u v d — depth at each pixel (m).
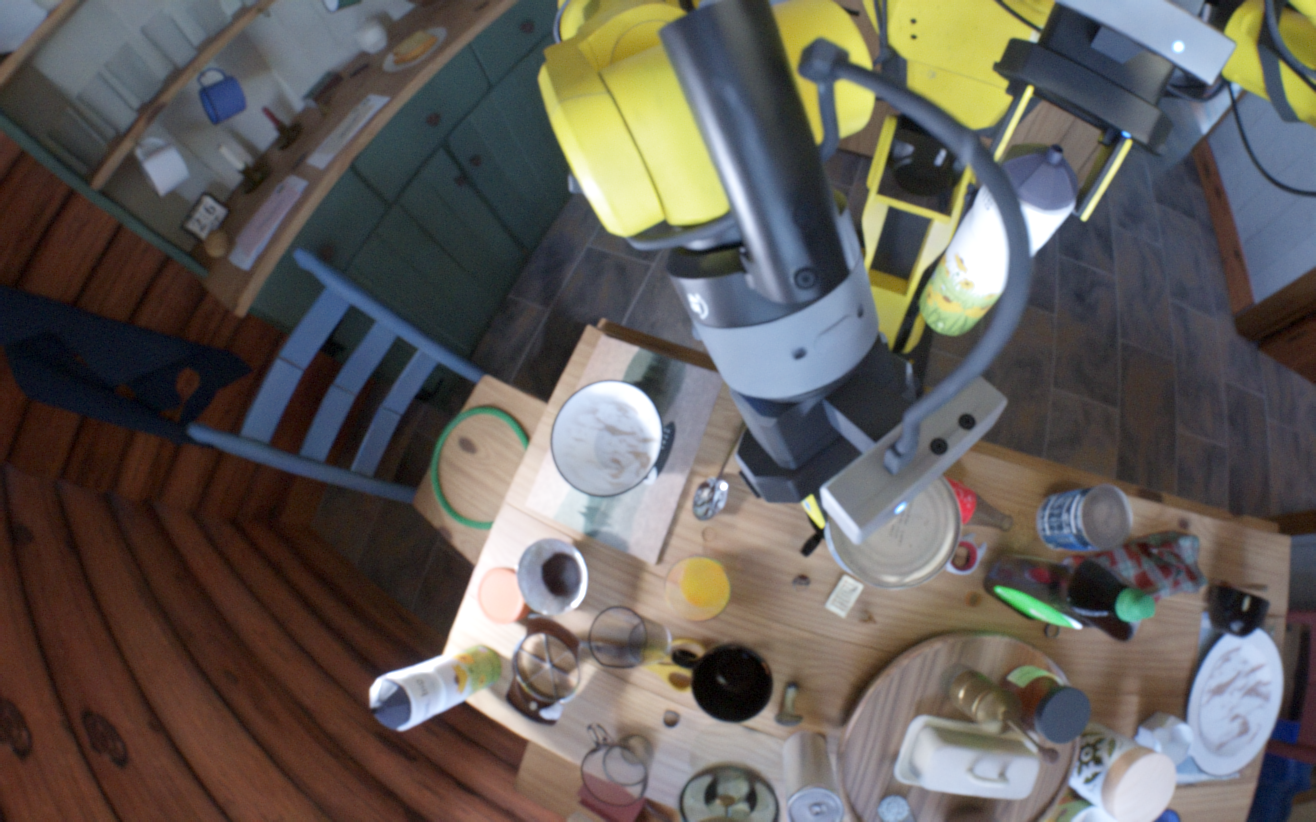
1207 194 1.884
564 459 0.579
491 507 0.859
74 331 0.359
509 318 1.551
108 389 0.486
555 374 1.463
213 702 0.344
